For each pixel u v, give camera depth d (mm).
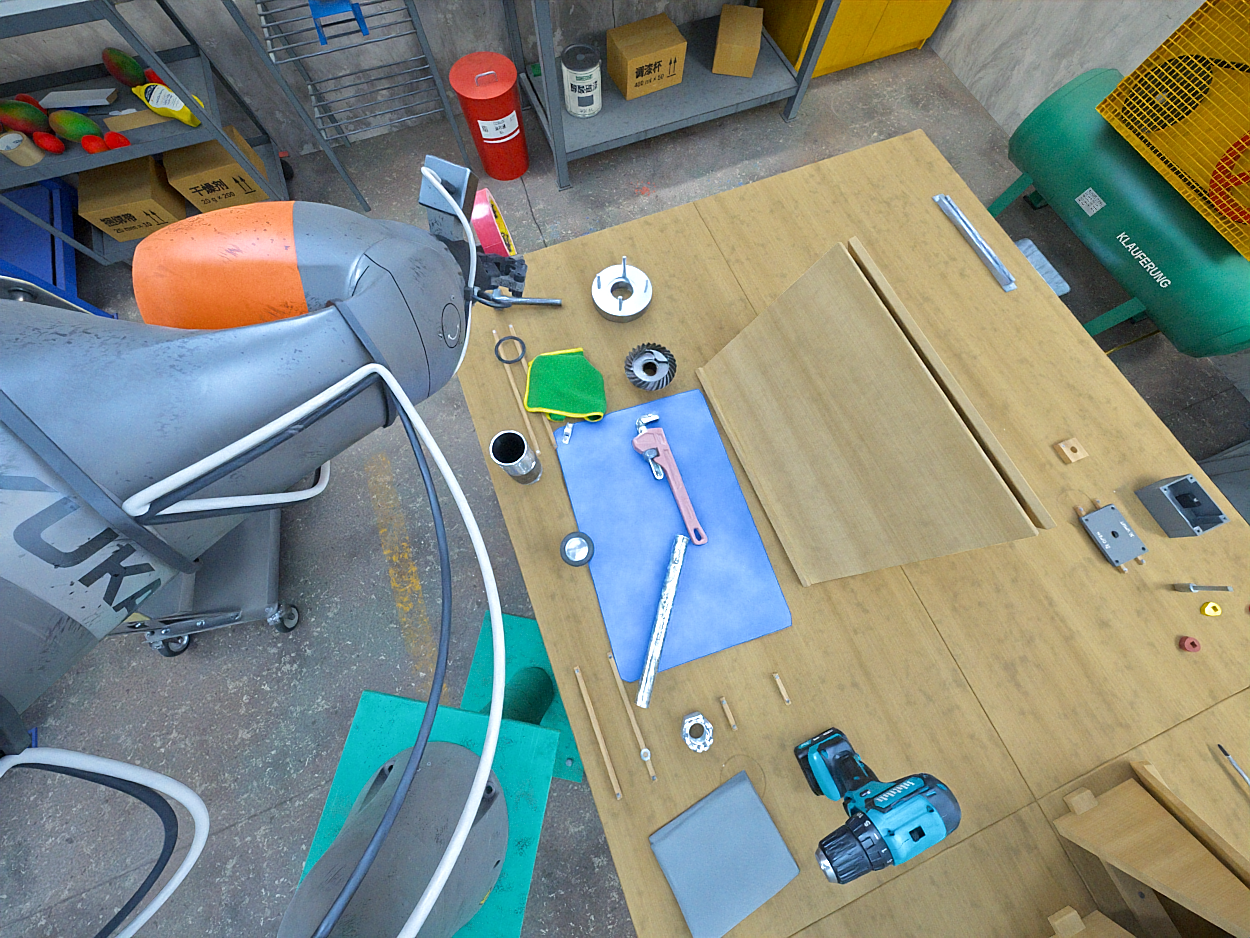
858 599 751
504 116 1777
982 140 2163
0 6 1153
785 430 733
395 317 242
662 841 642
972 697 709
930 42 2355
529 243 1945
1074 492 813
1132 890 629
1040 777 678
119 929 1229
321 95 1894
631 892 628
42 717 1378
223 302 229
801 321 678
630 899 626
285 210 248
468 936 597
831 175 1036
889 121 2195
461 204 385
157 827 1298
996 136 2172
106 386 155
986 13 2093
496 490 800
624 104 1986
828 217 999
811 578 740
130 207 1653
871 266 606
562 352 882
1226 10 1246
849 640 731
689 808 657
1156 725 701
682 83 2031
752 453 796
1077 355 899
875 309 591
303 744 1363
